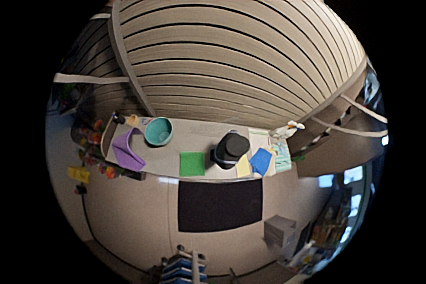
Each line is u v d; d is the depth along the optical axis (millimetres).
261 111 578
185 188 1042
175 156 495
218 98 489
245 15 97
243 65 289
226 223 891
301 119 583
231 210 1003
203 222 854
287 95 399
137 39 117
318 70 176
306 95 351
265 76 322
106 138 359
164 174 433
